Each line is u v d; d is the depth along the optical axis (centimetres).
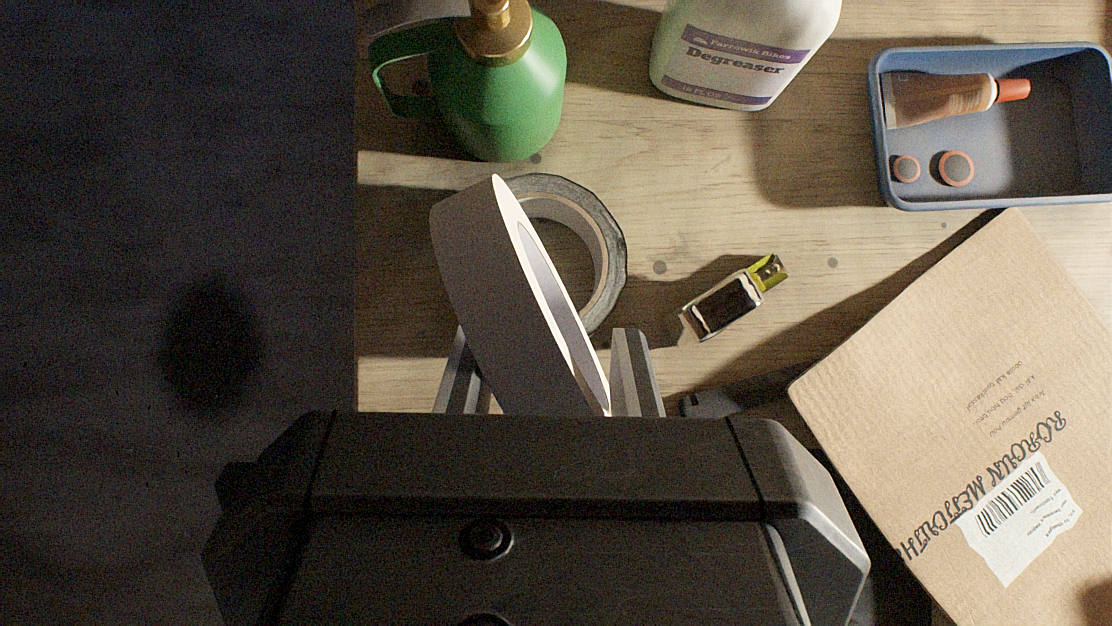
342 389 131.3
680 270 44.9
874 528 44.0
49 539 125.9
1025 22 47.9
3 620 124.2
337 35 137.4
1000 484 44.4
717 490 11.7
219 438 129.2
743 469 12.2
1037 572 43.6
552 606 10.0
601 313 39.5
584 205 40.0
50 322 129.4
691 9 36.5
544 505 11.5
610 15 46.3
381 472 11.9
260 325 131.5
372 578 10.3
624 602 10.1
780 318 45.0
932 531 43.6
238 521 11.7
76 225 131.3
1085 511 44.5
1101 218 46.9
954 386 44.7
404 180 44.5
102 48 134.7
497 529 11.1
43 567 125.4
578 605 10.0
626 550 10.9
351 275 133.3
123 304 130.5
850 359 43.4
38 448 127.3
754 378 44.0
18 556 125.4
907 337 44.5
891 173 46.2
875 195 46.1
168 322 130.6
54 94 133.4
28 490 126.5
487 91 36.7
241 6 136.9
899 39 47.2
